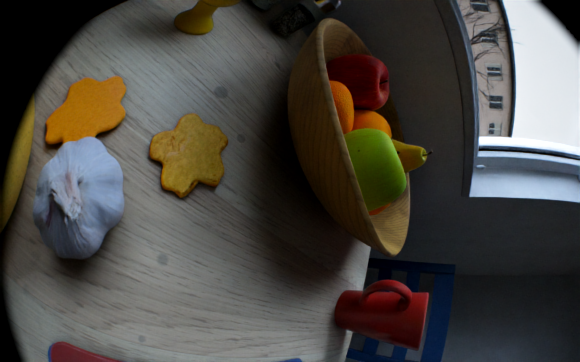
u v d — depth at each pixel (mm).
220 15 63
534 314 566
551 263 471
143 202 69
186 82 72
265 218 146
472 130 249
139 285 67
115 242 55
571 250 310
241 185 125
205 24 54
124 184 57
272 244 153
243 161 125
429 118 273
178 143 78
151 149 65
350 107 126
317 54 65
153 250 75
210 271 107
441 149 328
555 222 288
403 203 276
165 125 71
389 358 542
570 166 172
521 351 527
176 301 85
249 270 133
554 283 525
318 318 211
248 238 133
